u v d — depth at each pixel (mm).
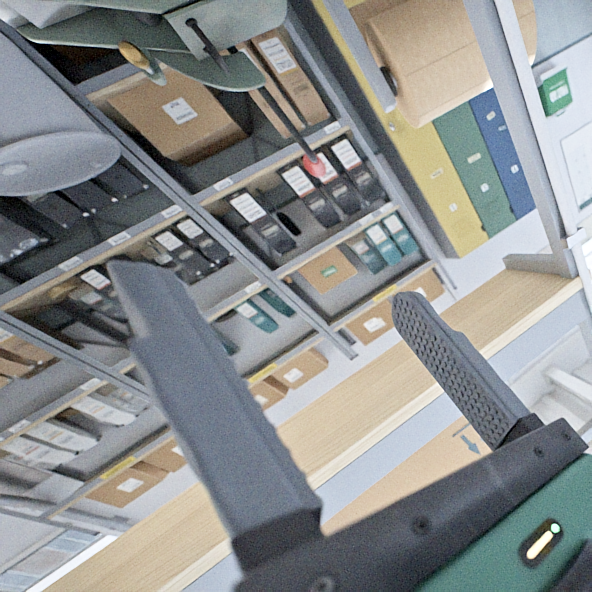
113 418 1697
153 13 414
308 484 71
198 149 1509
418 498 72
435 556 67
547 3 2199
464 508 78
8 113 958
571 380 3424
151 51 451
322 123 1878
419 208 2244
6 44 977
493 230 2306
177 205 1465
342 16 575
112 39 428
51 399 1795
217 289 1957
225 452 65
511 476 94
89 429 1877
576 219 3096
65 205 1331
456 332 144
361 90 1643
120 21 425
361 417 433
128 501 1915
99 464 2029
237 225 1879
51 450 1628
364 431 398
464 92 709
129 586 374
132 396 1838
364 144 1715
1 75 944
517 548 79
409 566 62
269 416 2429
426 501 73
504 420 130
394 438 414
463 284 2781
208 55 476
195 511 450
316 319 1960
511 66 305
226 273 1947
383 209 1893
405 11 593
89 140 1113
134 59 415
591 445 3112
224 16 430
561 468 110
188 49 463
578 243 420
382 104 670
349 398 508
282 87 1530
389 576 59
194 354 73
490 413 134
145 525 497
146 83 1301
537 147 351
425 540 67
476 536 75
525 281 545
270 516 62
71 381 1805
